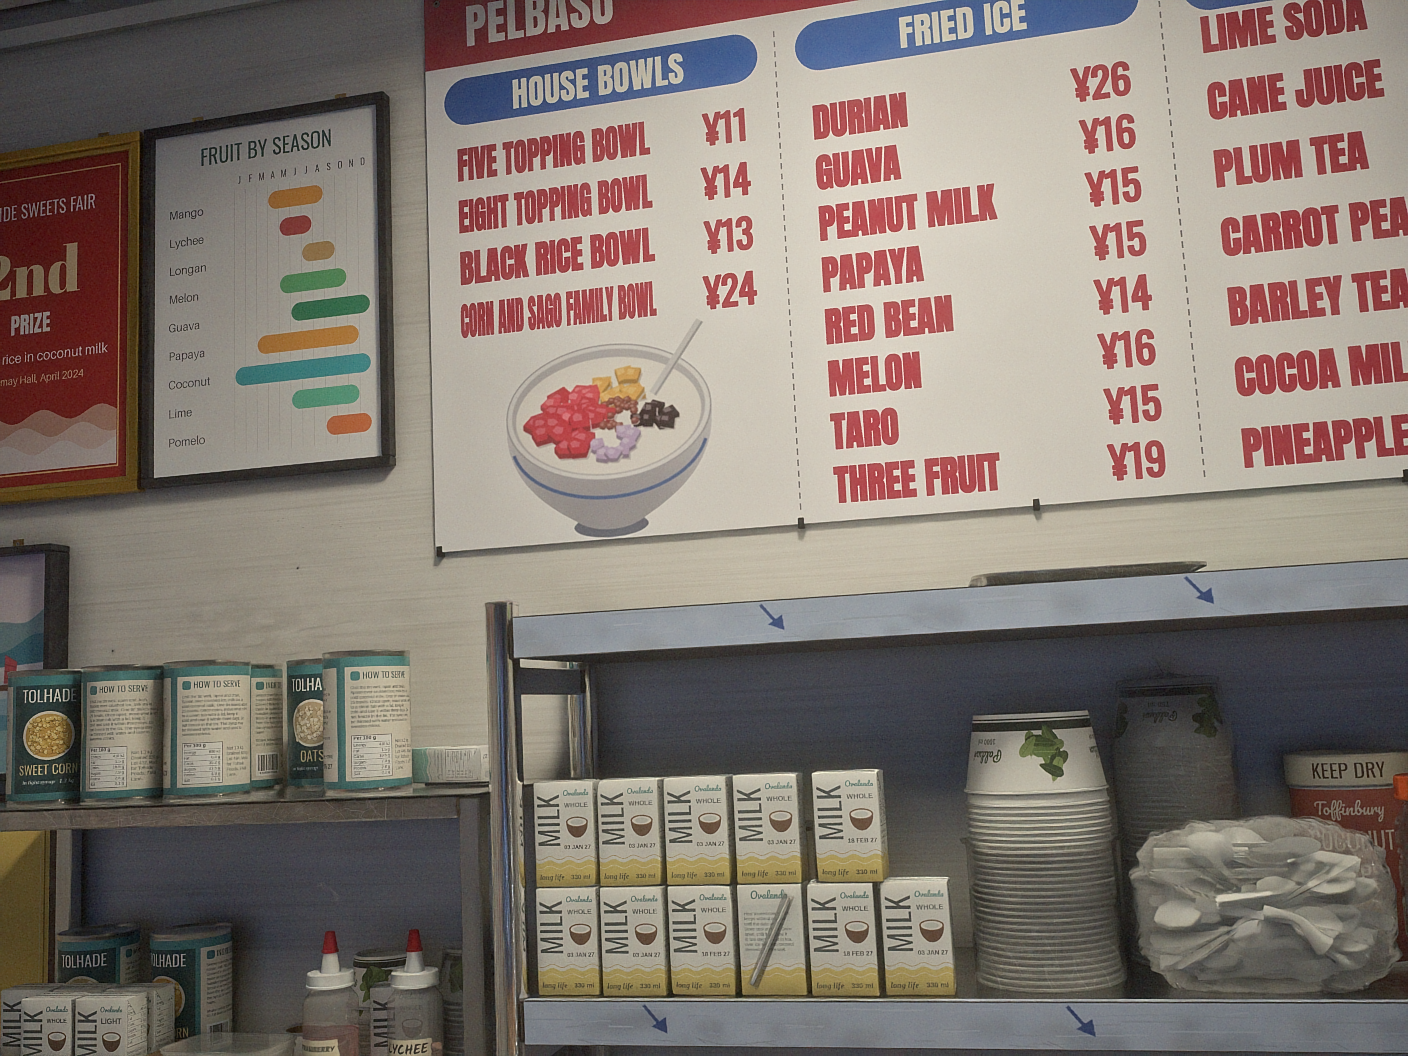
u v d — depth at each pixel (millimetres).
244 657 1947
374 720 1603
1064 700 1676
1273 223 1675
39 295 2090
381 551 1916
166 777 1657
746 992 1435
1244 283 1675
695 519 1805
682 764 1779
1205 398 1670
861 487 1758
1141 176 1720
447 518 1889
